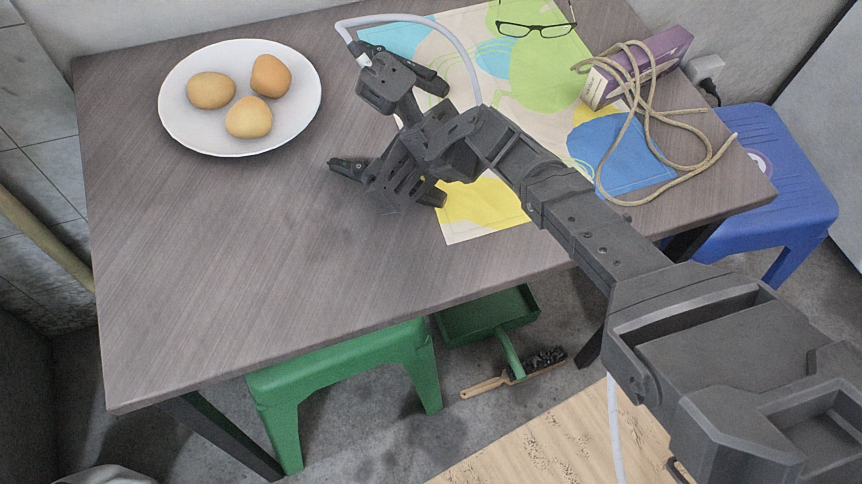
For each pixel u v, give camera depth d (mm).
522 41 847
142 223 675
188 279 641
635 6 1114
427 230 684
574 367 1381
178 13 802
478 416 1316
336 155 734
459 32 853
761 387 271
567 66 825
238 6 824
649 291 331
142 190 697
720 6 1206
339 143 744
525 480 623
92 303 1304
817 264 1546
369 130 756
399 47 833
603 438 648
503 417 1317
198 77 735
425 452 1273
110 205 685
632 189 723
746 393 264
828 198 1082
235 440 877
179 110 749
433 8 878
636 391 297
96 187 697
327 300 635
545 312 1449
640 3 1112
